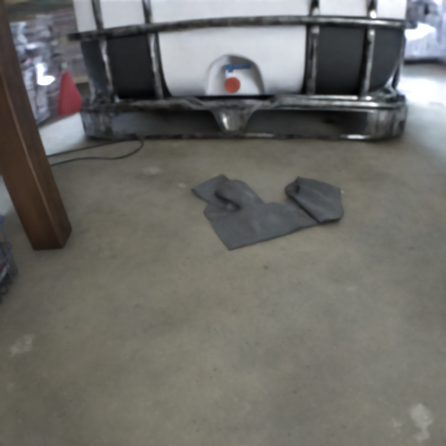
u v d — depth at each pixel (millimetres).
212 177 745
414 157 784
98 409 314
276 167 769
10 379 342
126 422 303
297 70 828
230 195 619
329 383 325
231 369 349
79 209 664
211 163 810
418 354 339
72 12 1498
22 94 437
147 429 296
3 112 412
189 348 376
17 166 459
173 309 428
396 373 323
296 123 1040
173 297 446
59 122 1268
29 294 462
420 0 2393
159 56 851
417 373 319
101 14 795
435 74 1858
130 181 756
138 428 297
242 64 909
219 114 929
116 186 739
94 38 820
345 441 271
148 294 453
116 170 815
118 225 604
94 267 508
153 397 326
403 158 781
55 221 529
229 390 328
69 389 334
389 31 730
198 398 323
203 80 895
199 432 292
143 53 851
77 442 284
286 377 336
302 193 632
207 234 564
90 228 602
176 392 330
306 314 406
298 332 384
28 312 432
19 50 1104
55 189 538
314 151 839
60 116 1353
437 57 2417
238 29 785
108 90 911
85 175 804
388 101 843
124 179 767
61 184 771
